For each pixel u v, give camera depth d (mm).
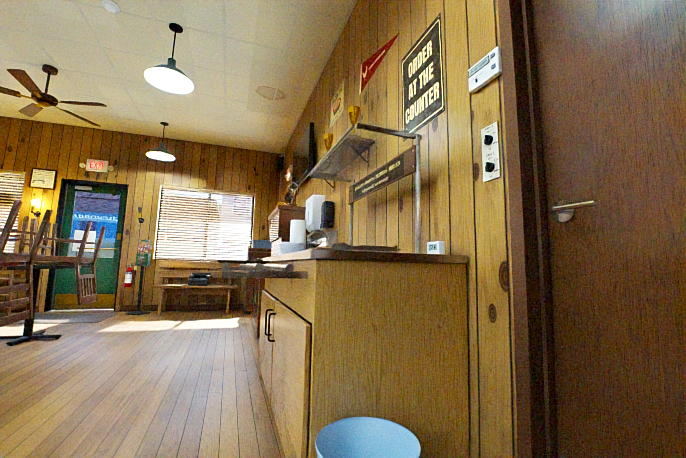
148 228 5212
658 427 667
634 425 709
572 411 845
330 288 968
